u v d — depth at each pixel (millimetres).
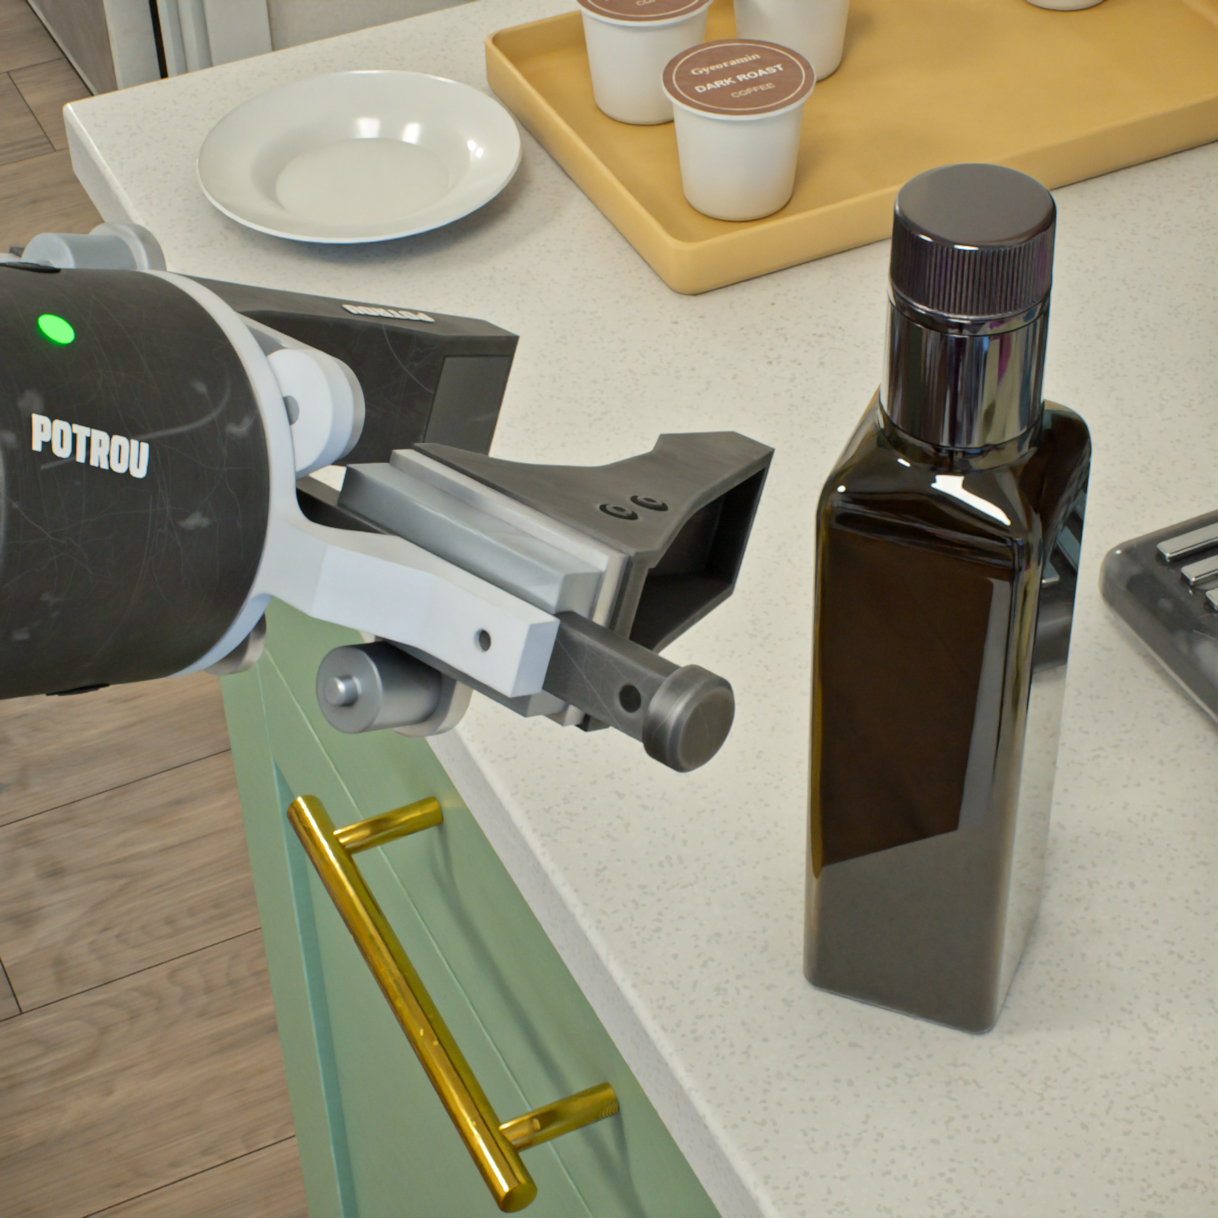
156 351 333
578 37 959
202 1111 1735
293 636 960
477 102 915
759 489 421
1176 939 635
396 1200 1169
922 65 951
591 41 909
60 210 2583
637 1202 755
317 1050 1197
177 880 1894
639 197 888
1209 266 853
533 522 348
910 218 496
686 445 408
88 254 384
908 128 918
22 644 321
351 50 976
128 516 324
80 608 324
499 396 455
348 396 344
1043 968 629
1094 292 844
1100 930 637
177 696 2043
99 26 2601
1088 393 803
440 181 897
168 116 943
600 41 904
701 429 794
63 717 2028
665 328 835
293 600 342
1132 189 889
